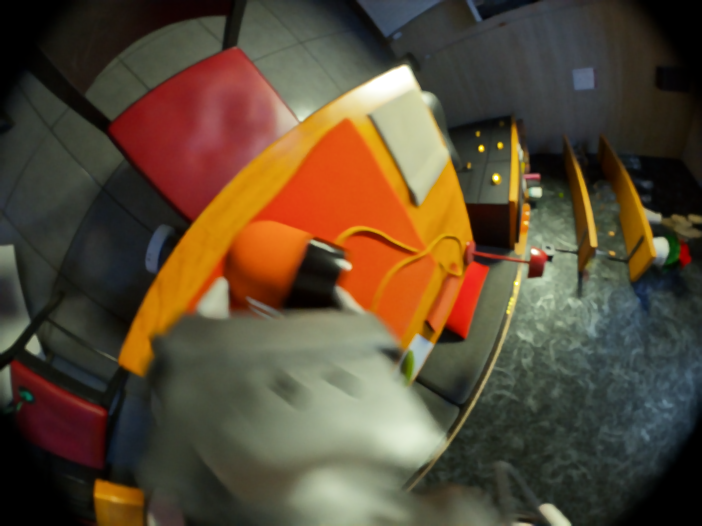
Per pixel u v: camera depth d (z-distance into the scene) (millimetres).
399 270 340
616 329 299
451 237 484
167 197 279
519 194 644
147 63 284
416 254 370
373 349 65
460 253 555
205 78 248
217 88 276
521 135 890
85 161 245
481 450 428
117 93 250
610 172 474
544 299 641
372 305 306
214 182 339
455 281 510
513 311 729
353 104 221
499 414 491
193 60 418
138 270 486
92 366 284
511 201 611
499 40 576
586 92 418
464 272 618
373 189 268
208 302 80
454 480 388
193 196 315
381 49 1080
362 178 252
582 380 325
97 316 342
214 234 150
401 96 275
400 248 331
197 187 316
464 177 919
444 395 605
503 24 450
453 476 404
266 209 179
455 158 689
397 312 360
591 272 499
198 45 397
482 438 463
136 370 97
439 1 507
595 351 340
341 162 226
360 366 57
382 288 316
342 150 224
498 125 977
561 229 721
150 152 227
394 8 674
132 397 407
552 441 267
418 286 397
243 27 481
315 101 871
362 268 278
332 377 51
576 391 320
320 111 194
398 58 1123
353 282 271
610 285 395
